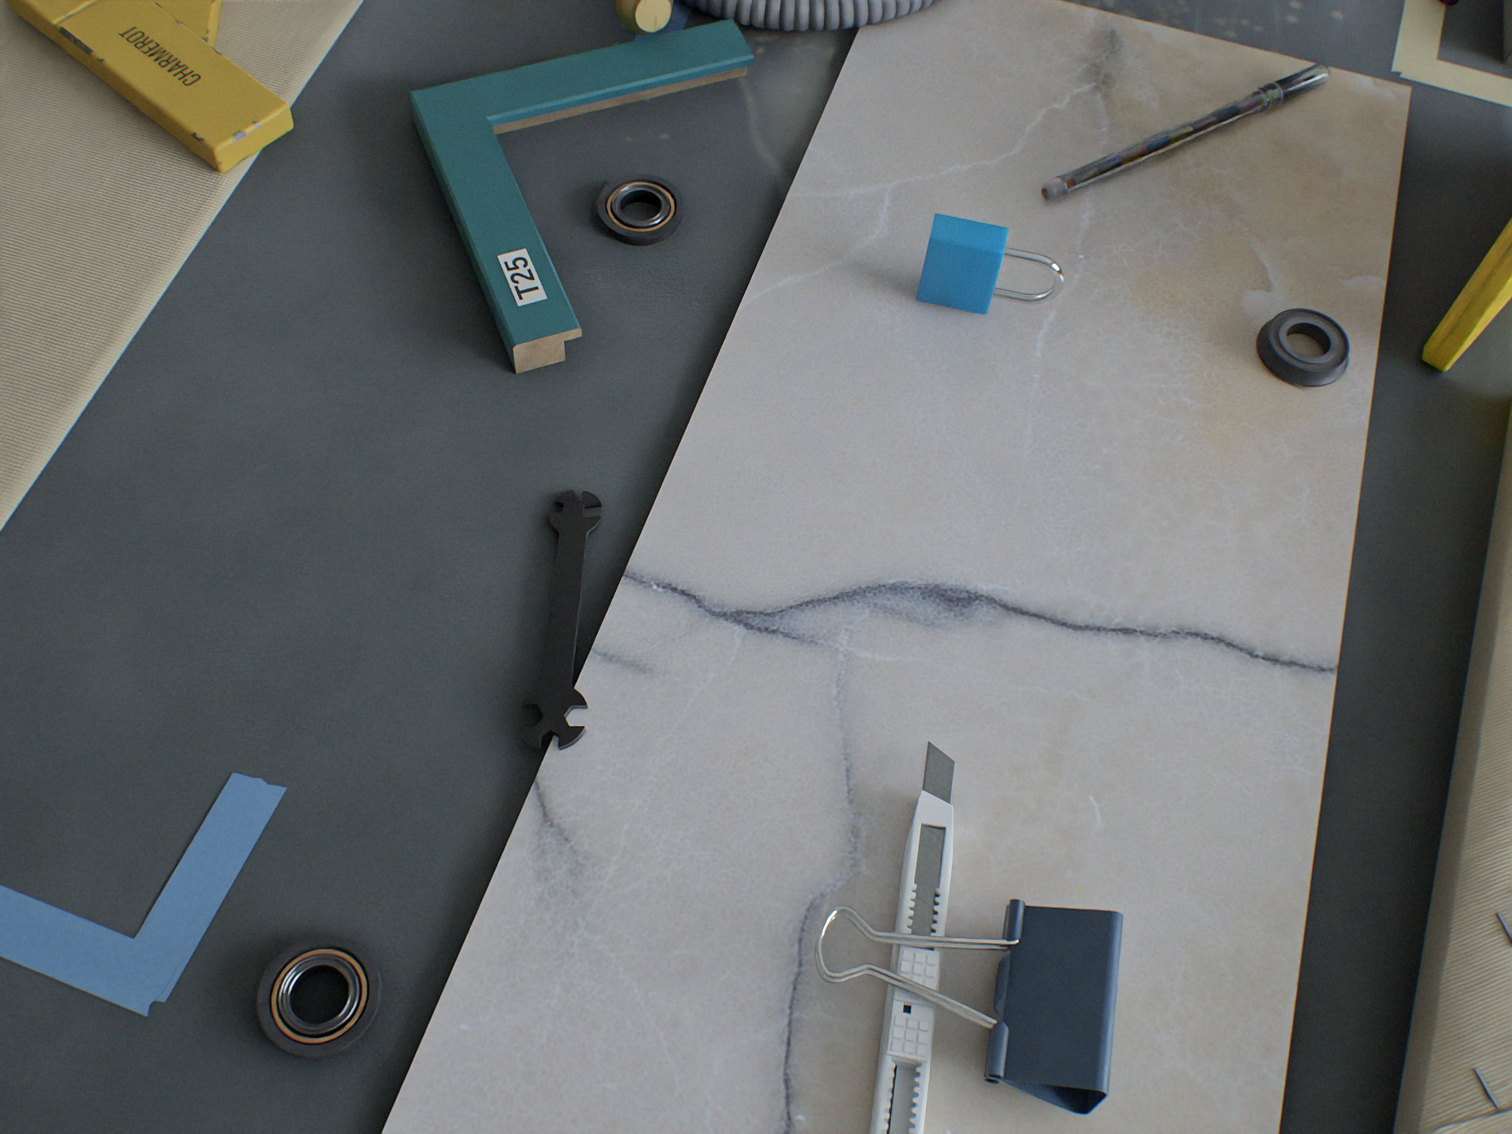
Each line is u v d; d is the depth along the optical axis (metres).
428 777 0.473
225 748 0.476
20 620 0.496
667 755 0.477
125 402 0.544
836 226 0.601
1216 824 0.473
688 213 0.606
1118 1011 0.441
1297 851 0.470
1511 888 0.450
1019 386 0.562
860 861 0.461
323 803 0.467
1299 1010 0.447
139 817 0.462
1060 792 0.476
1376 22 0.688
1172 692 0.497
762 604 0.508
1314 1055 0.440
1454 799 0.478
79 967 0.437
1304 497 0.541
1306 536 0.532
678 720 0.484
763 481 0.534
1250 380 0.569
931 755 0.474
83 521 0.517
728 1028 0.433
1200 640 0.508
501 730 0.483
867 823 0.468
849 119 0.633
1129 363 0.570
